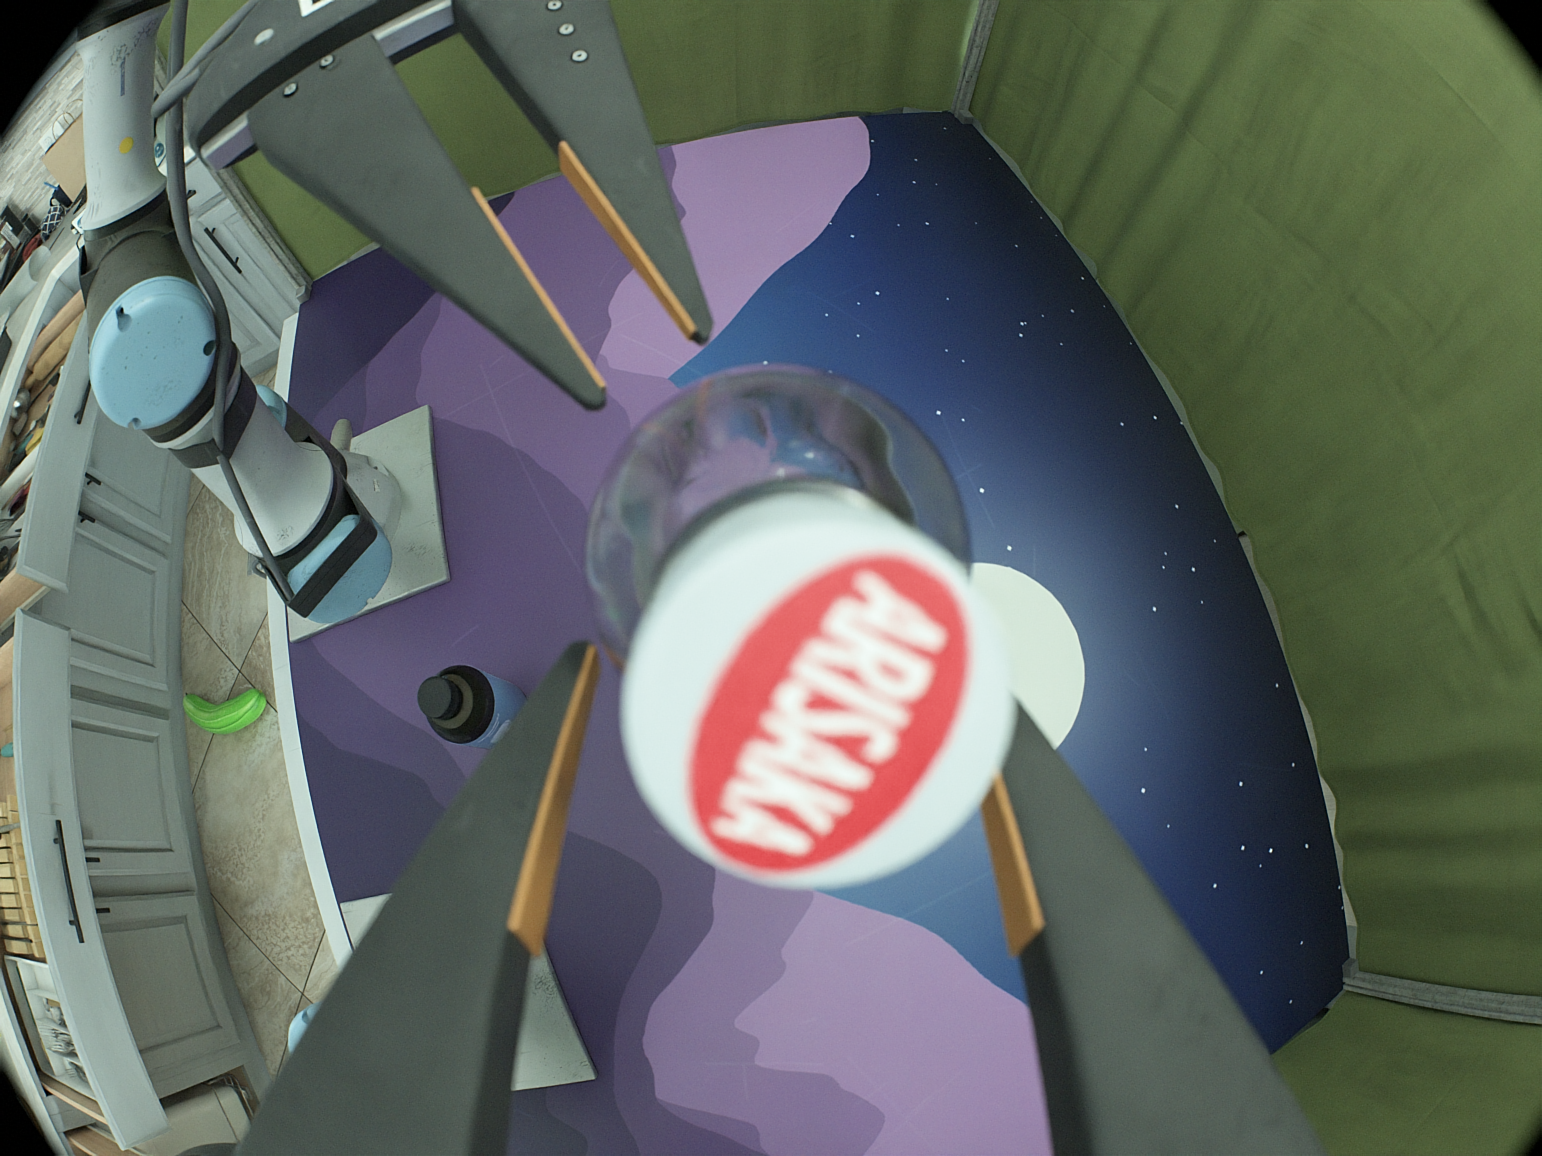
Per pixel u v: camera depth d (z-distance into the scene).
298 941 1.109
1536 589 0.244
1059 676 0.569
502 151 0.640
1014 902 0.081
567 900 0.499
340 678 0.535
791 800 0.050
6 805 0.434
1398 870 0.429
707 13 0.548
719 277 0.670
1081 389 0.655
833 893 0.513
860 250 0.691
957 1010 0.487
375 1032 0.055
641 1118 0.446
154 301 0.154
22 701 0.420
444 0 0.099
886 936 0.504
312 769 0.510
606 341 0.642
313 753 0.514
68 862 0.437
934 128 0.775
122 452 0.998
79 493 0.629
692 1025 0.475
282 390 0.623
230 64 0.072
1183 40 0.378
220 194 0.833
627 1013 0.475
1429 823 0.386
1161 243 0.579
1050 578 0.594
